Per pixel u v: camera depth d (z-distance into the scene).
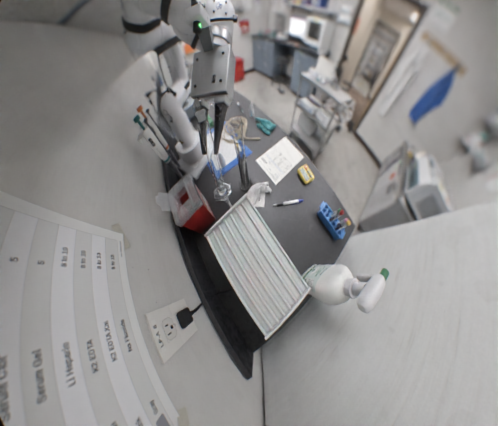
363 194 1.444
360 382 0.085
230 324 0.300
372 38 2.256
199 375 0.124
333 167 1.590
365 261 0.307
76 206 0.054
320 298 0.225
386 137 1.243
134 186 0.202
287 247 0.402
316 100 1.208
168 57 0.217
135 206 0.187
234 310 0.343
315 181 0.478
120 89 0.198
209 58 0.154
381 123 1.225
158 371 0.076
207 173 0.504
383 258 0.232
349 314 0.224
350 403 0.071
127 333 0.069
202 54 0.151
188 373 0.111
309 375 0.172
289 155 0.519
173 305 0.172
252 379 0.223
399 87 0.677
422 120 0.587
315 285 0.250
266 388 0.206
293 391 0.159
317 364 0.183
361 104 2.418
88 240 0.063
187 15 0.077
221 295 0.359
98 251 0.074
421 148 0.730
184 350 0.135
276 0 1.242
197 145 0.450
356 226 1.301
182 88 0.299
